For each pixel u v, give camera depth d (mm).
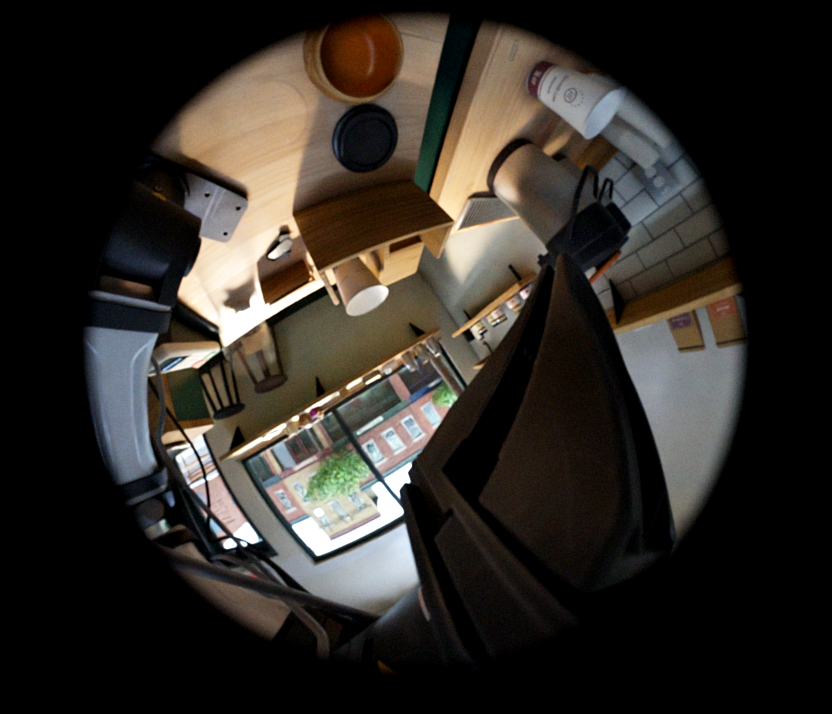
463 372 1654
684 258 207
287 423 1127
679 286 234
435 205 235
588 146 272
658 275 306
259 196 141
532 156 222
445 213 233
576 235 234
